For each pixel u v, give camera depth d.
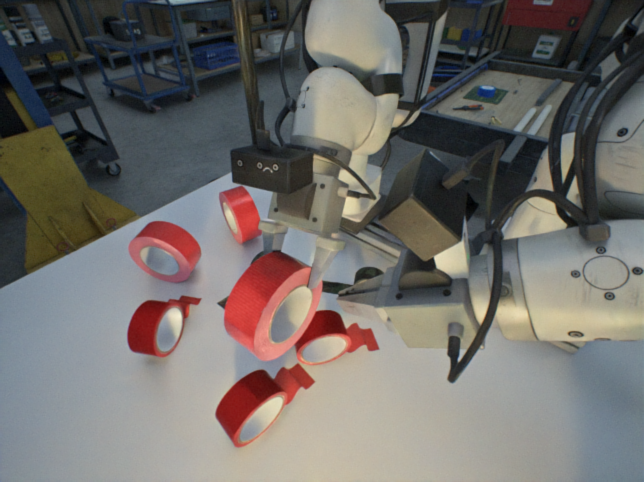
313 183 0.356
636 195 0.203
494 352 0.557
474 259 0.253
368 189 0.353
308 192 0.349
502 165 1.455
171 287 0.670
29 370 0.538
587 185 0.188
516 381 0.519
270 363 0.544
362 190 0.729
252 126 0.995
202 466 0.436
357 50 0.368
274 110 3.428
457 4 3.181
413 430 0.467
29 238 1.445
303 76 4.366
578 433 0.463
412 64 0.529
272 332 0.415
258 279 0.358
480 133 1.755
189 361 0.548
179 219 0.841
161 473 0.430
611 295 0.183
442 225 0.197
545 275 0.205
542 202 0.489
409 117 0.603
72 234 1.580
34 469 0.434
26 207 1.388
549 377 0.524
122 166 2.542
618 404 0.492
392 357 0.551
